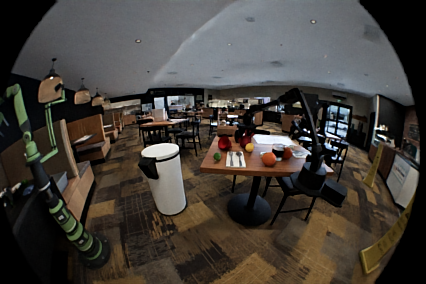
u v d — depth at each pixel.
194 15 1.055
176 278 0.522
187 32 1.553
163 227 0.974
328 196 0.299
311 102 3.866
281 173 0.547
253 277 0.506
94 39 0.828
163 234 0.898
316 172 0.360
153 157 0.874
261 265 0.589
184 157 2.547
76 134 1.876
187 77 6.778
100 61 1.676
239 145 0.938
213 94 12.732
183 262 0.660
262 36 1.911
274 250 0.688
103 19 0.522
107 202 1.150
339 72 1.978
